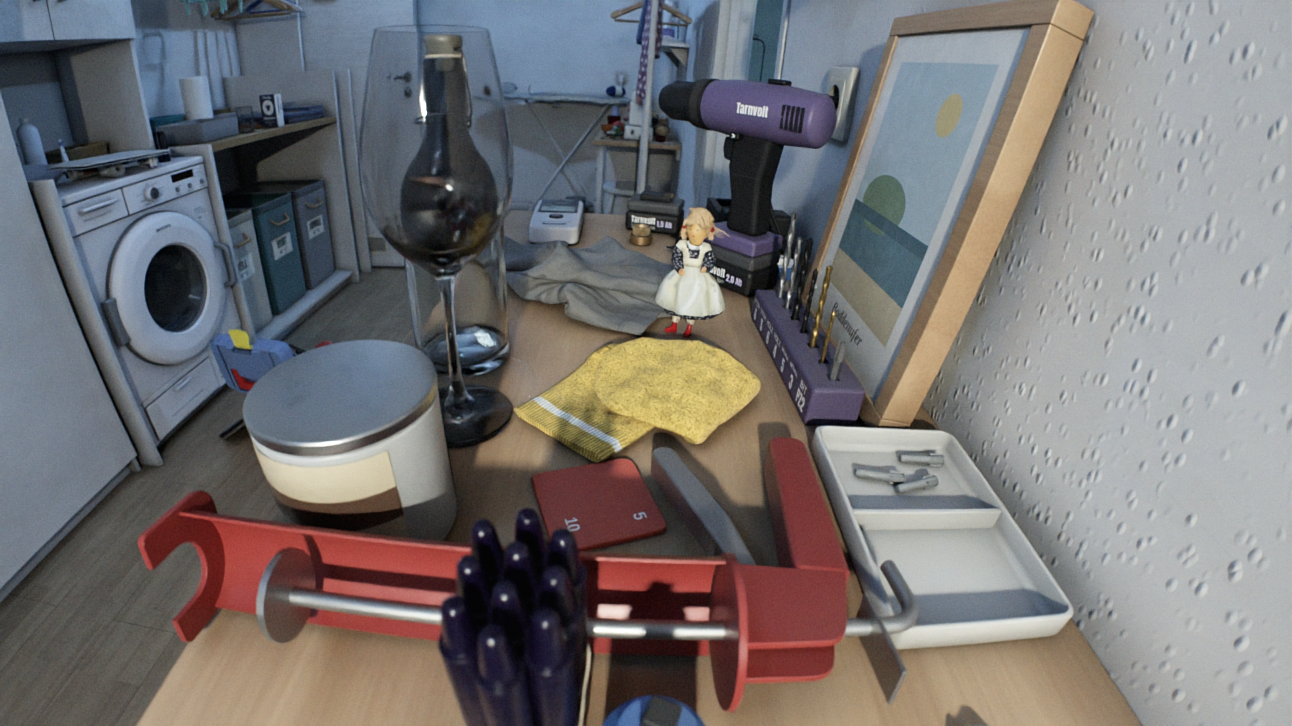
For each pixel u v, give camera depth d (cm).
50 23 103.8
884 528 27.9
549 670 12.1
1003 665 21.0
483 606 13.3
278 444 18.6
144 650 92.7
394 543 18.4
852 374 37.3
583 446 31.7
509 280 52.2
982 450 32.3
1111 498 21.8
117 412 131.2
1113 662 20.2
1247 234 15.6
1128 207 21.3
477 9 348.8
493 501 28.3
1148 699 18.0
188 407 158.1
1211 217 17.1
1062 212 25.7
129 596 102.8
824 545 22.3
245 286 196.0
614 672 20.5
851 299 42.4
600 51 368.0
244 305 182.7
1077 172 24.4
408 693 18.6
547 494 28.7
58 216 101.6
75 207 108.3
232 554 20.6
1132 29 20.0
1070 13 22.2
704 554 26.4
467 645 12.1
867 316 39.3
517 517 14.5
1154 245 19.9
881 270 38.2
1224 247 16.6
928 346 31.9
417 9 345.8
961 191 29.7
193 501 18.7
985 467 31.9
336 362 23.7
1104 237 22.8
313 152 241.8
